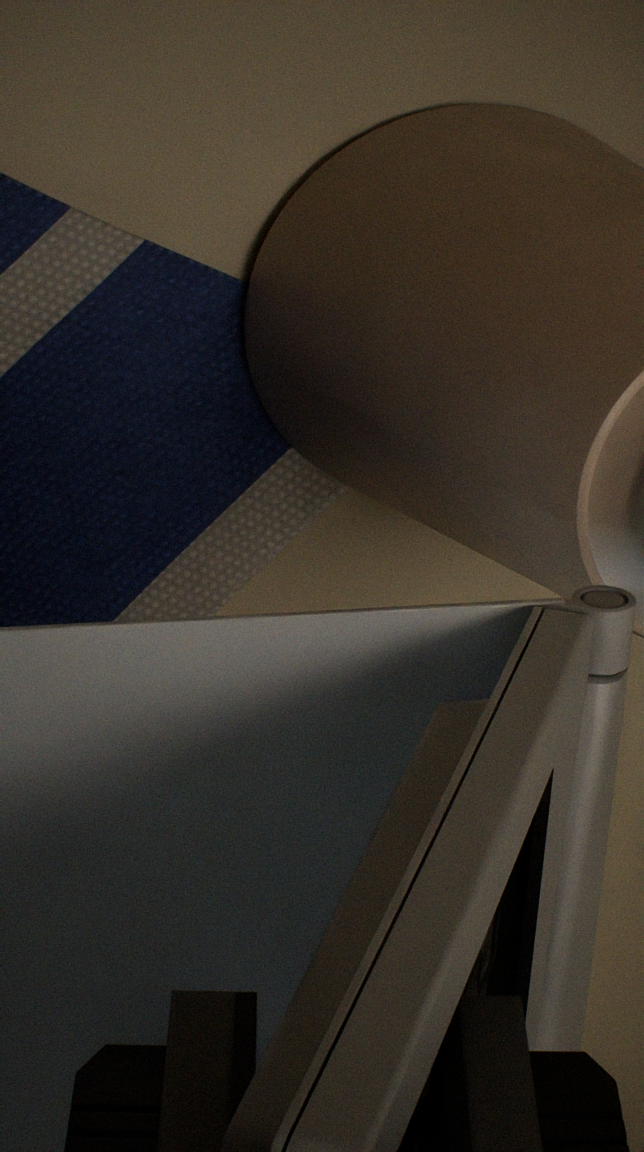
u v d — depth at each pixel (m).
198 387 0.405
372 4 0.391
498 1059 0.230
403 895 0.230
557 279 0.352
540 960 0.282
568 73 0.405
